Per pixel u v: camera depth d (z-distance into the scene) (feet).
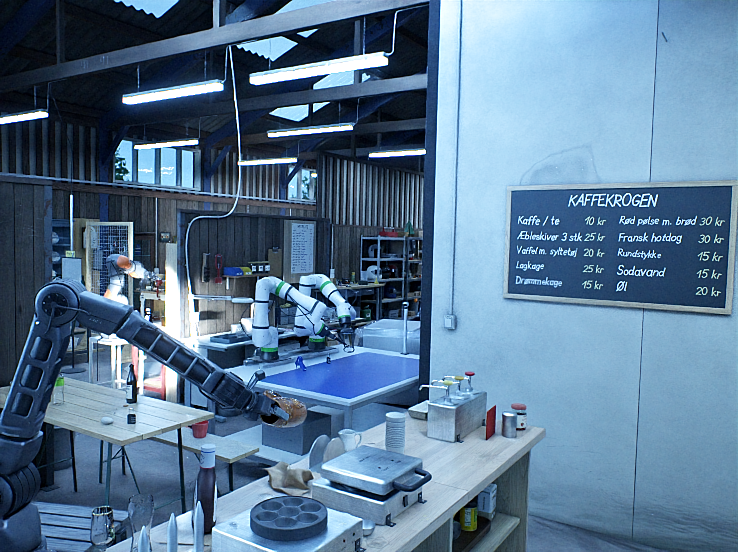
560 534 12.327
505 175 13.204
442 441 8.603
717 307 11.124
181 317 19.828
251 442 15.100
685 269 11.377
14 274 13.180
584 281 12.358
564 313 12.645
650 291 11.711
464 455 8.063
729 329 11.082
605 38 12.017
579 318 12.488
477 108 13.486
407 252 41.995
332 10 18.416
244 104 31.907
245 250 22.122
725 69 10.961
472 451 8.223
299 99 29.967
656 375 11.759
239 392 5.731
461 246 13.815
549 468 12.936
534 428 9.298
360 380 14.704
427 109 14.134
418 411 9.592
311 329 15.765
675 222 11.437
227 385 5.667
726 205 10.987
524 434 8.998
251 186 49.822
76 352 26.915
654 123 11.610
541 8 12.658
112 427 10.468
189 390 19.828
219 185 47.131
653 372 11.786
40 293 5.306
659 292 11.628
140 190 40.964
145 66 35.300
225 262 21.333
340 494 6.280
